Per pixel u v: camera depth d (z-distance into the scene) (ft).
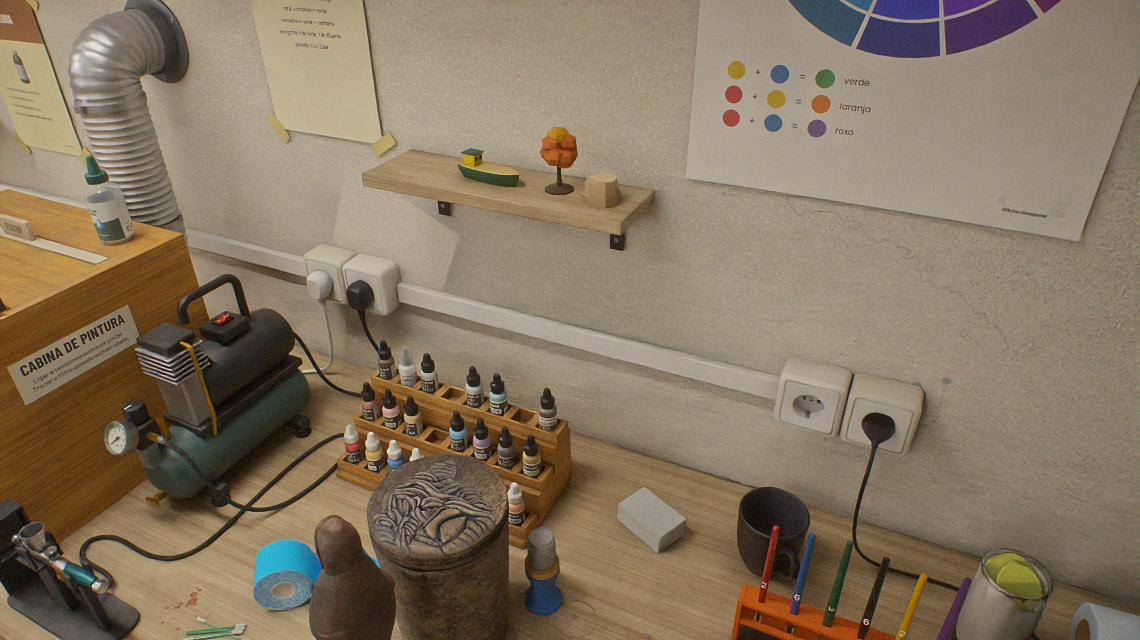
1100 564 2.991
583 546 3.290
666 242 3.169
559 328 3.603
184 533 3.370
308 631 2.930
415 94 3.376
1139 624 2.604
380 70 3.398
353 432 3.565
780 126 2.707
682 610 3.000
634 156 3.041
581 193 2.944
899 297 2.831
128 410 3.125
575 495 3.558
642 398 3.653
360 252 4.046
